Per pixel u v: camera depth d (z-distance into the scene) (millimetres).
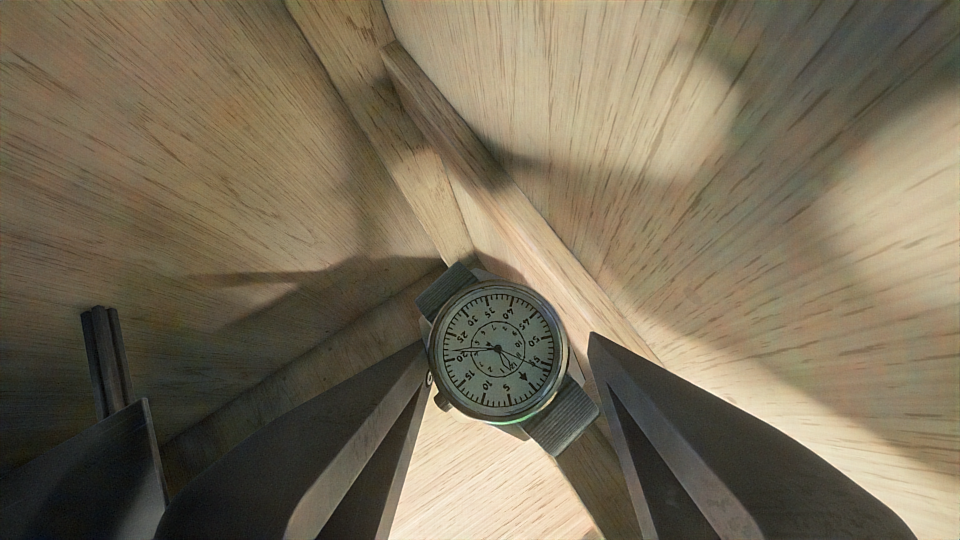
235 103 327
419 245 710
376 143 404
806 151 77
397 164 448
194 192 371
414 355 105
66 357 447
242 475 59
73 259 356
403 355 105
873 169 68
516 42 152
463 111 275
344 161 446
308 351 807
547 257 243
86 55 250
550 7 121
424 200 539
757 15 70
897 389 90
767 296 111
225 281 495
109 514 303
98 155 300
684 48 87
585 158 158
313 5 269
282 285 571
